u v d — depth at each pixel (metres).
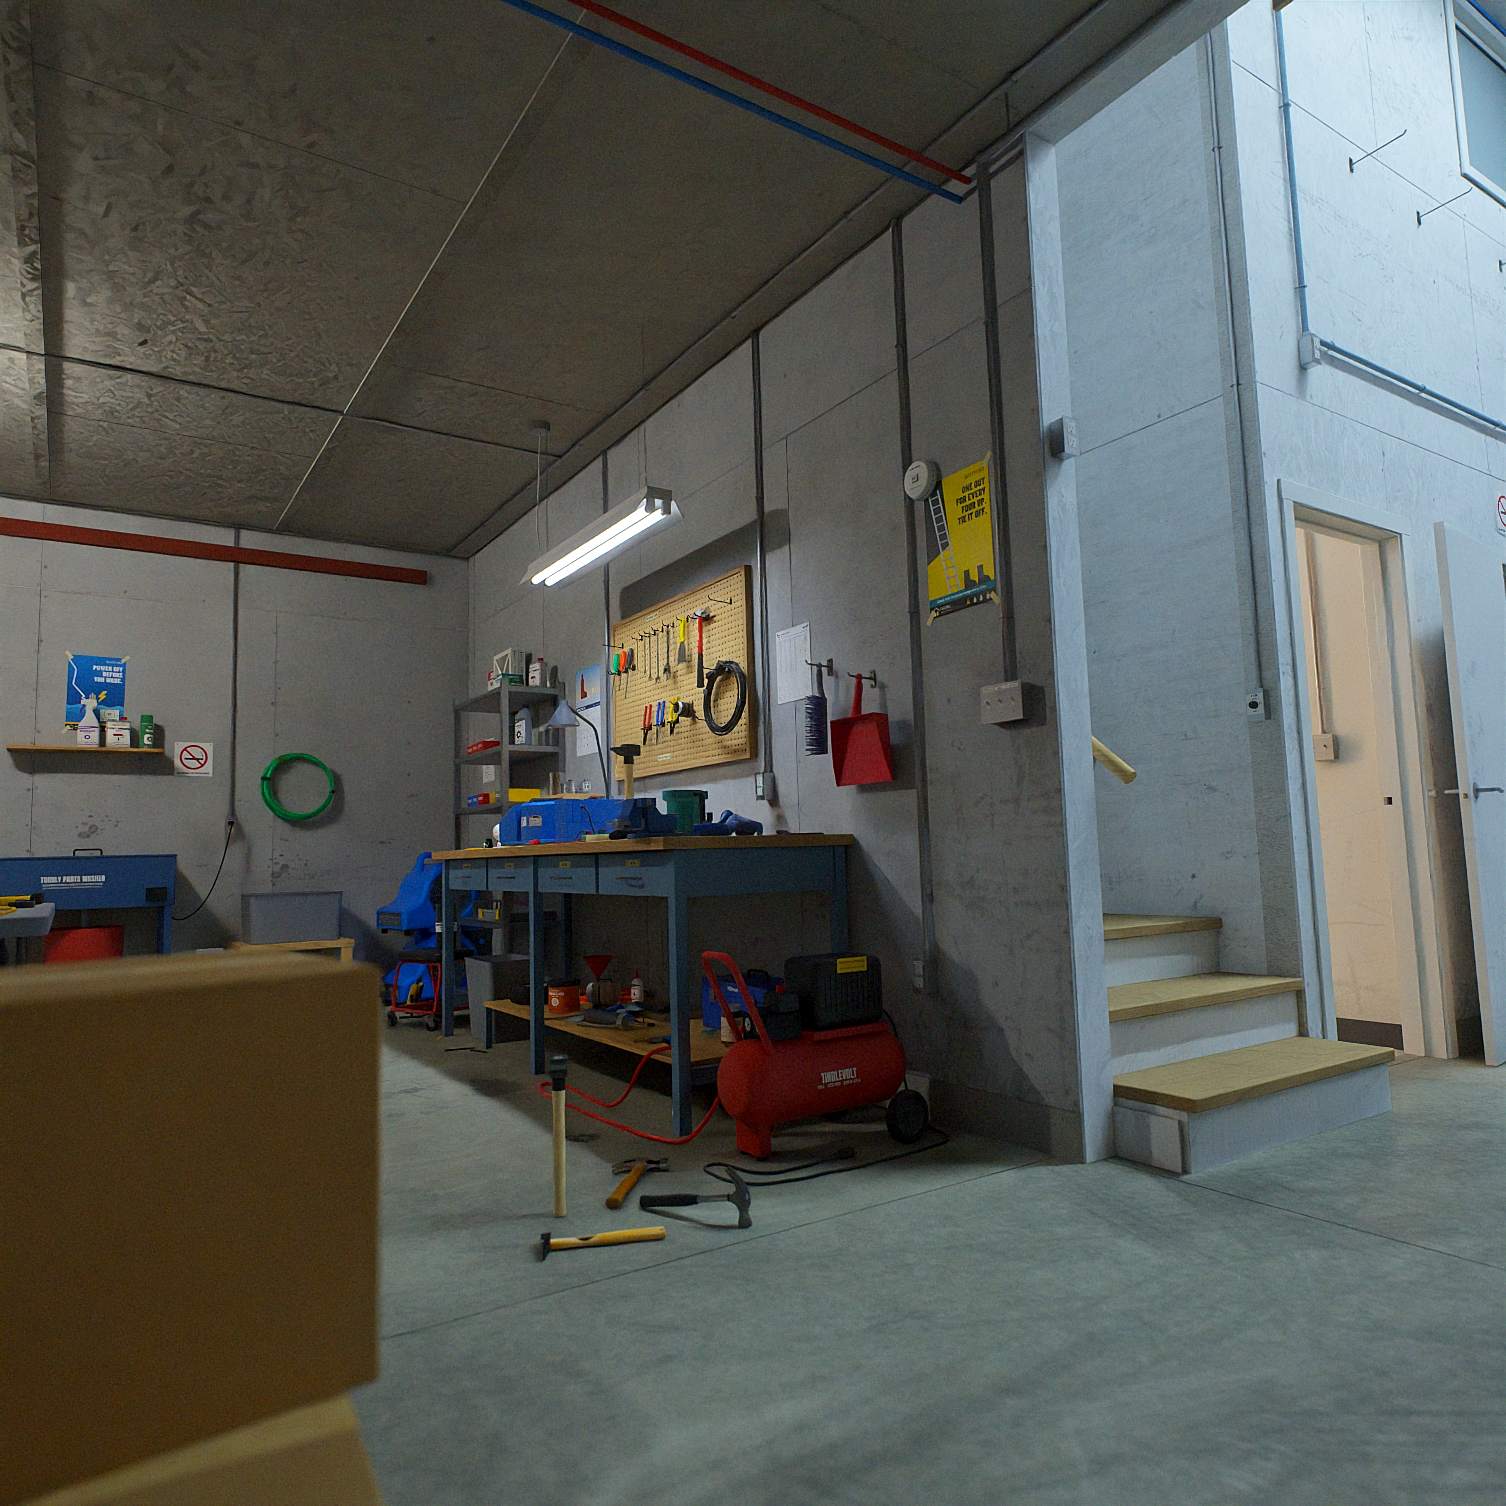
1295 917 3.449
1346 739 4.288
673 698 4.597
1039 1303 1.898
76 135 2.971
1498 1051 3.726
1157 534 3.936
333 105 2.882
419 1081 4.010
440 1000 5.649
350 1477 0.651
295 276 3.709
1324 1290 1.919
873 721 3.425
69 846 5.746
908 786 3.339
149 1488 0.646
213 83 2.789
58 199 3.250
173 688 6.103
